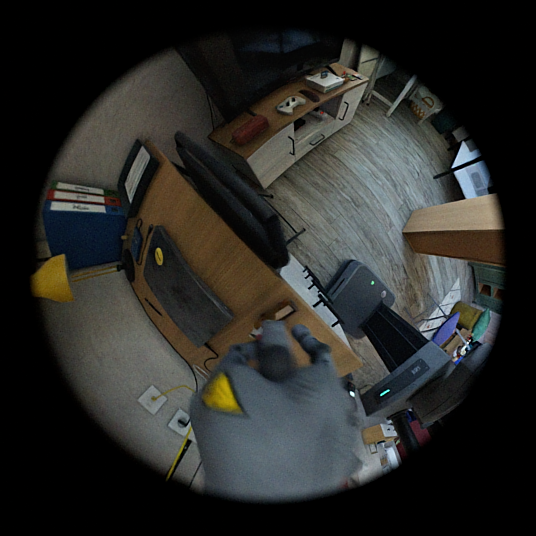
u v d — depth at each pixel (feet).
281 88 0.846
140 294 1.157
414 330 0.949
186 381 1.011
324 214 2.694
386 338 1.356
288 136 1.356
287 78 0.604
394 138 1.507
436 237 1.176
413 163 1.538
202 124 1.143
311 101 0.857
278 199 2.849
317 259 2.935
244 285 0.743
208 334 0.815
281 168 2.183
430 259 1.995
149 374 0.726
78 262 0.482
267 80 0.584
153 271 0.848
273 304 0.729
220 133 1.255
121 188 0.842
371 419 1.954
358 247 2.646
